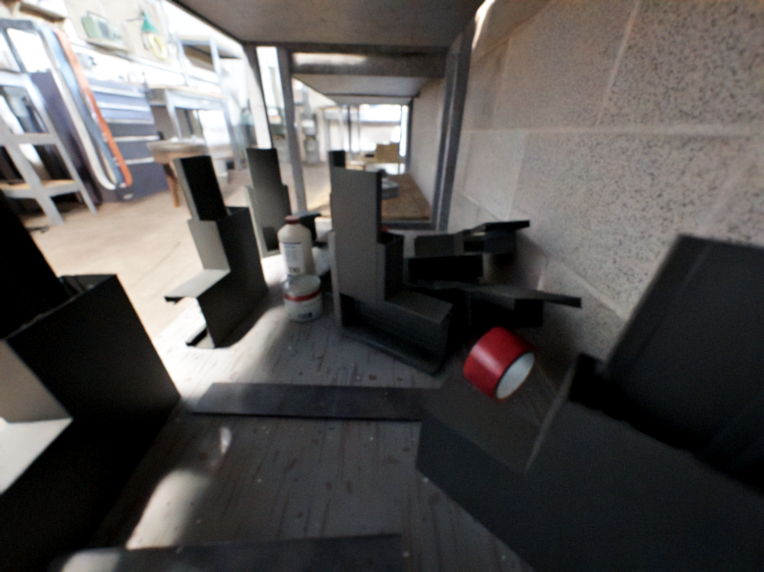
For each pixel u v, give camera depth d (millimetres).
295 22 623
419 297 433
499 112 716
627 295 341
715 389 158
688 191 275
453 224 1154
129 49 2597
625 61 347
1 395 223
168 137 3295
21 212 1928
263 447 332
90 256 1317
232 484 297
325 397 389
